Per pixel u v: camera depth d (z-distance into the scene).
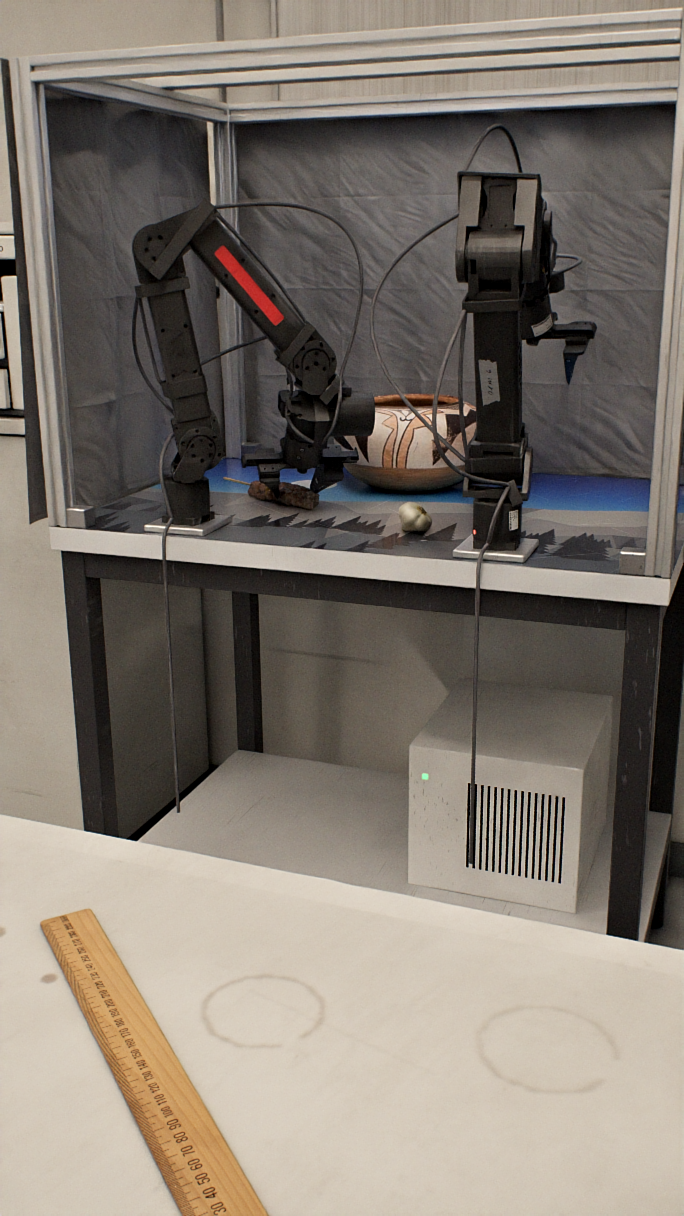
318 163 2.000
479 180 1.303
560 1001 0.678
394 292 2.014
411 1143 0.572
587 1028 0.654
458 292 1.967
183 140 1.927
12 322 1.960
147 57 1.406
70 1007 0.676
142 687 2.286
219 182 2.012
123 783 2.255
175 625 2.385
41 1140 0.576
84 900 0.787
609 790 2.282
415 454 1.756
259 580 1.561
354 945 0.734
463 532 1.586
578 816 1.680
